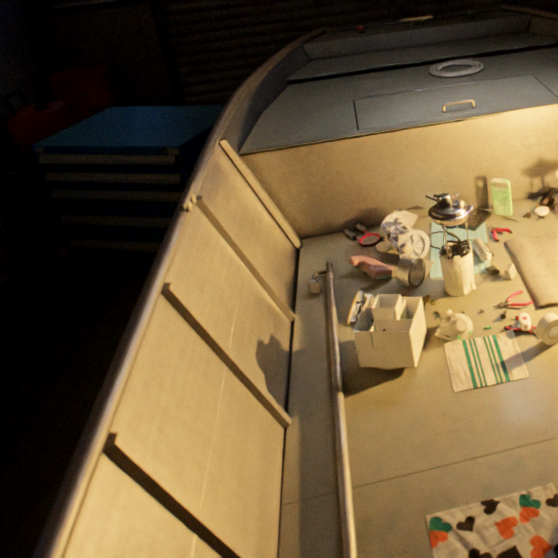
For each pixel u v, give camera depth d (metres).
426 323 2.083
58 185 3.605
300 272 2.412
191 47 5.713
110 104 5.387
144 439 1.201
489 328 2.032
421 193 2.684
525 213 2.687
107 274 3.866
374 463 1.597
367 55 3.524
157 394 1.307
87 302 3.609
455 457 1.596
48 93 5.452
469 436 1.652
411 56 3.431
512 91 2.871
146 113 3.890
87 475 1.010
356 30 3.683
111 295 3.656
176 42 5.665
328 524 1.451
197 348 1.536
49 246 3.956
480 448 1.615
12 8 5.057
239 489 1.394
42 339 3.326
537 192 2.806
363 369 1.910
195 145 3.460
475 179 2.717
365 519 1.456
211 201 2.051
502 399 1.760
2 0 4.919
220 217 2.053
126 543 1.030
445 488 1.516
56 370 3.094
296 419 1.749
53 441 2.678
